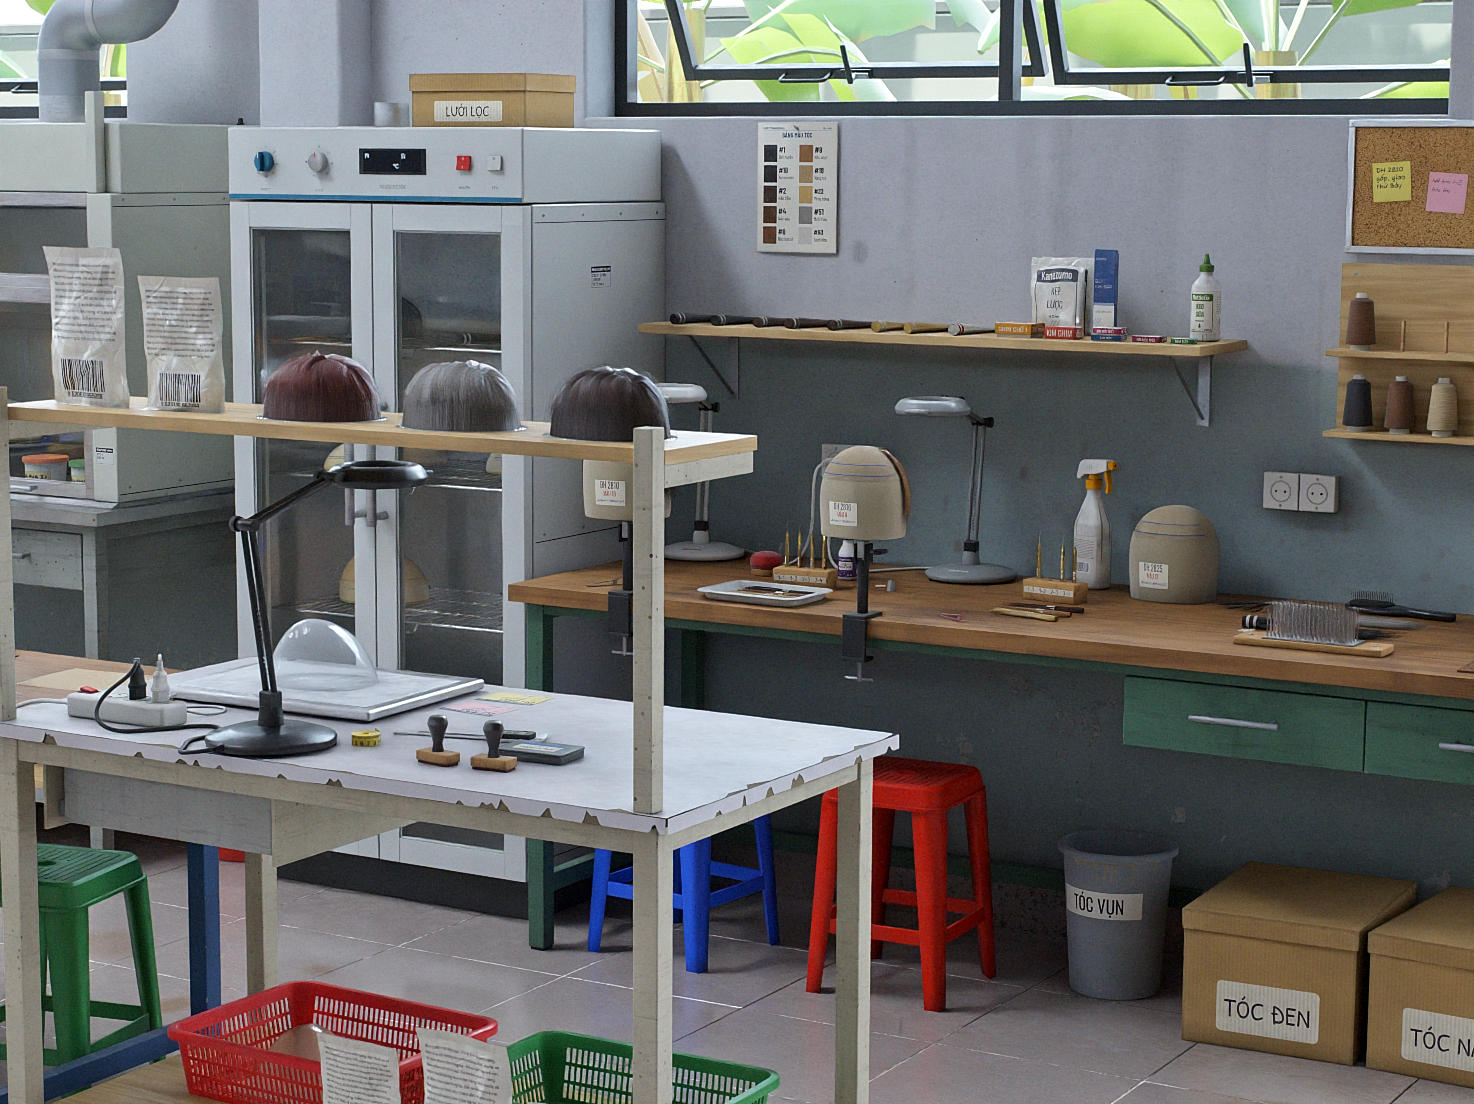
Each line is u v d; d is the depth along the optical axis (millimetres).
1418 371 5584
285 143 6255
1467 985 5128
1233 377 5797
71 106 6955
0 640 4325
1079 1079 5185
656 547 3710
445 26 6692
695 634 6438
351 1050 4173
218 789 4160
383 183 6132
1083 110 6025
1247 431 5795
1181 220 5814
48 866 4921
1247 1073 5225
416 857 6304
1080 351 5679
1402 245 5573
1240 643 5220
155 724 4291
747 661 6470
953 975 5843
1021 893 6179
